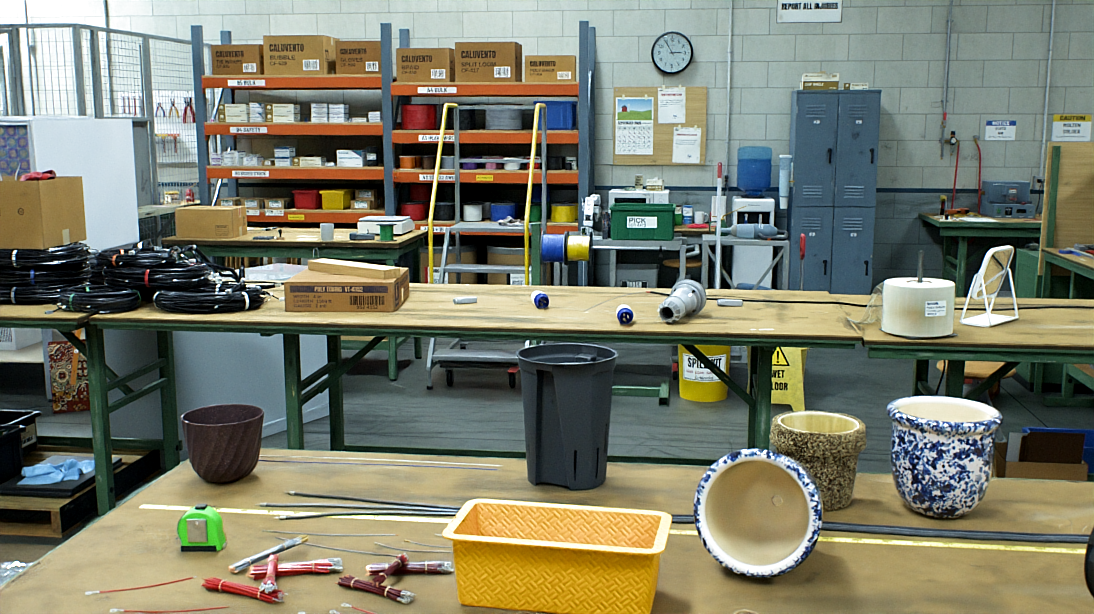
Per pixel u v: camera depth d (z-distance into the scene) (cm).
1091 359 356.4
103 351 422.9
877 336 368.7
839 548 184.0
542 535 171.6
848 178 817.3
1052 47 829.2
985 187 834.8
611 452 528.8
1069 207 622.1
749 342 369.9
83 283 438.5
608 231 697.7
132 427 510.8
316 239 669.0
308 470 224.7
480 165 859.5
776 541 183.3
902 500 202.0
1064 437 412.7
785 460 167.8
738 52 859.5
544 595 158.9
